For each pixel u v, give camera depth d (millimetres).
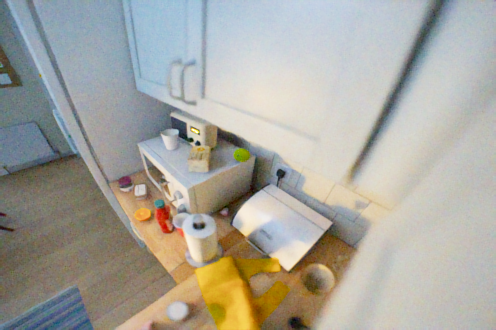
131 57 702
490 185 74
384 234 165
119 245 1465
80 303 1027
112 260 1340
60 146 2360
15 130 1812
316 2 217
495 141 77
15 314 893
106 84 704
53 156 2340
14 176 1968
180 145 872
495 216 61
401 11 160
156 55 568
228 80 404
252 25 299
